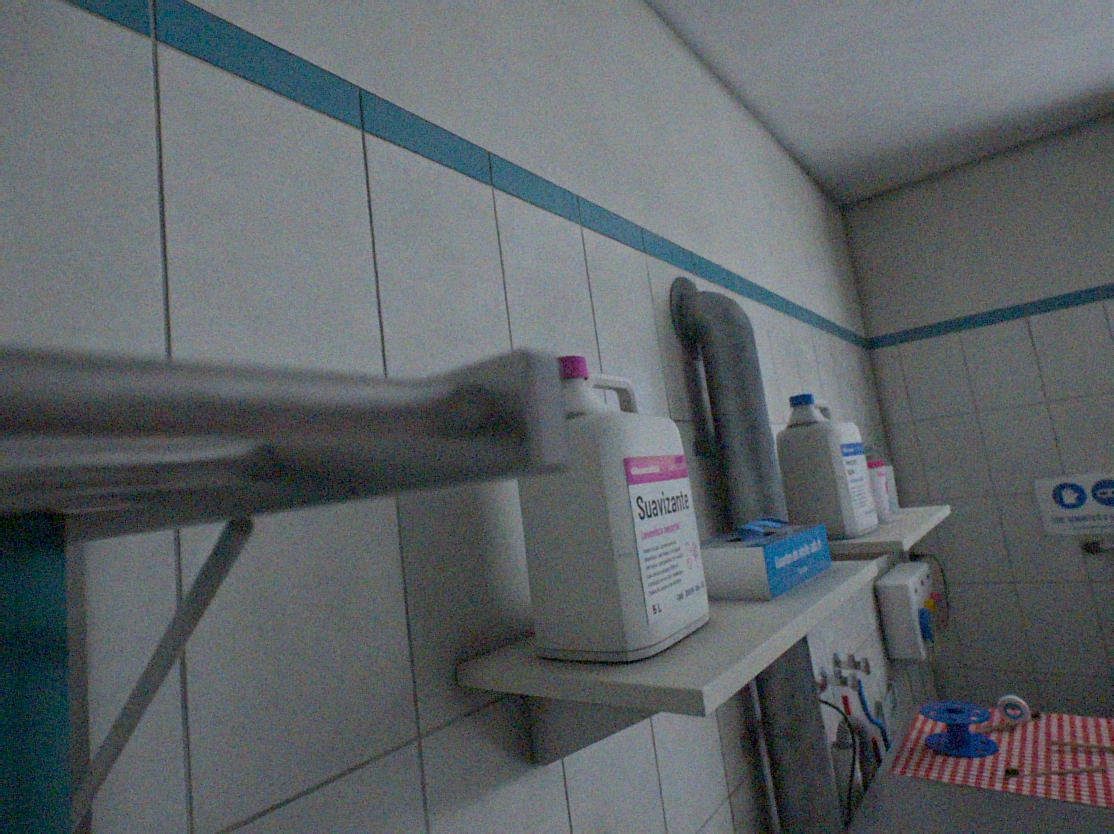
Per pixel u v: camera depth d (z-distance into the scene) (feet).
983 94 6.178
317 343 1.892
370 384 0.424
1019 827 3.498
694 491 3.637
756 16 4.718
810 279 6.597
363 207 2.126
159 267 1.582
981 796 3.847
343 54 2.180
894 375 8.094
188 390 0.330
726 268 4.716
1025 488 7.234
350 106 2.162
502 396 0.498
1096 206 6.923
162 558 1.467
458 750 2.017
